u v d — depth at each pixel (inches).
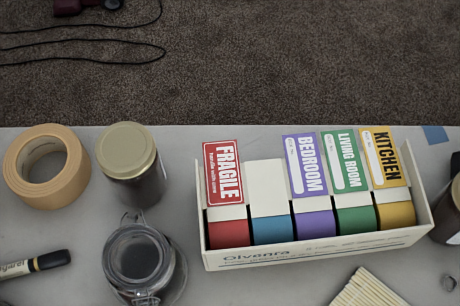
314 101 62.17
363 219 20.66
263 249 19.39
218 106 62.14
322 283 21.67
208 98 62.60
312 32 68.31
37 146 24.49
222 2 71.77
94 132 26.06
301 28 68.85
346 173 21.76
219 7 71.09
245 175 21.89
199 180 21.29
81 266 22.25
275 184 21.61
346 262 22.14
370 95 62.47
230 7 71.24
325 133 22.86
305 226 20.56
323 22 69.28
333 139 22.68
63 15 70.01
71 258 22.45
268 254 20.25
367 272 21.50
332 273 21.90
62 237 23.00
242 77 64.29
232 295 21.49
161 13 70.36
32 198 22.16
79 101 62.78
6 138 25.99
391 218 20.68
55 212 23.68
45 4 72.95
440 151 25.08
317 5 71.23
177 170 24.79
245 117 61.03
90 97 63.09
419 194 20.61
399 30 68.58
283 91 62.90
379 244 21.00
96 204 23.88
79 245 22.79
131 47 67.40
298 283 21.70
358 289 21.13
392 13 70.45
